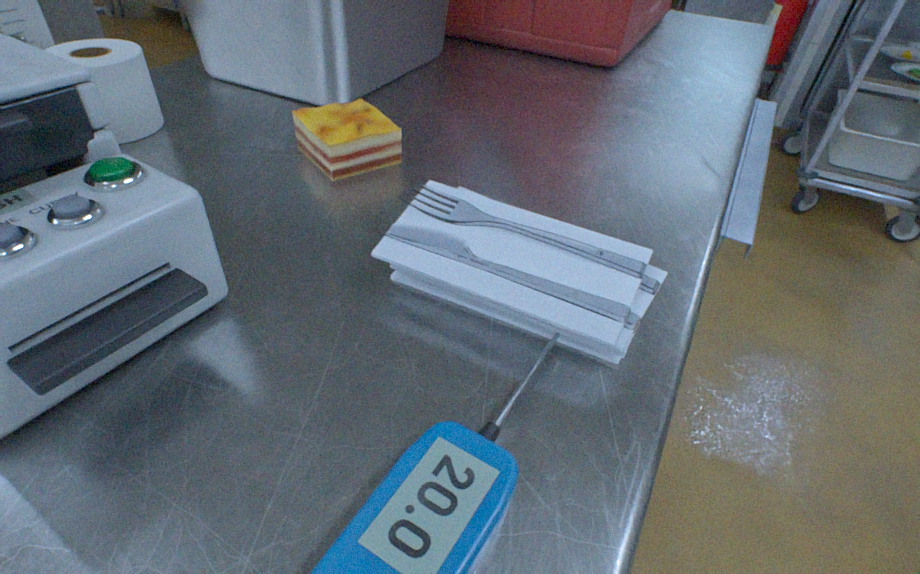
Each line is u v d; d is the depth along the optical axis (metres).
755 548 1.157
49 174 0.371
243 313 0.350
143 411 0.289
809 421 1.423
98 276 0.270
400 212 0.451
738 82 0.744
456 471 0.247
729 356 1.593
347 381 0.310
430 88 0.674
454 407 0.299
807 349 1.630
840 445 1.369
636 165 0.536
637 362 0.332
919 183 2.026
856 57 2.072
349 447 0.277
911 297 1.848
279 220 0.434
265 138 0.546
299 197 0.462
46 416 0.284
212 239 0.322
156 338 0.316
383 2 0.593
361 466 0.269
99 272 0.269
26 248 0.247
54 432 0.277
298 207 0.450
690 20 1.003
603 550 0.242
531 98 0.663
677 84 0.727
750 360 1.584
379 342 0.335
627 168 0.531
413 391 0.307
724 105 0.674
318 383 0.308
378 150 0.495
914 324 1.740
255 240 0.412
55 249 0.252
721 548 1.154
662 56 0.822
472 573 0.226
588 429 0.292
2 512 0.244
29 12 1.686
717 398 1.469
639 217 0.461
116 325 0.269
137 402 0.293
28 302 0.247
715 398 1.468
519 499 0.259
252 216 0.437
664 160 0.548
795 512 1.224
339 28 0.548
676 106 0.664
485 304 0.362
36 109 0.339
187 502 0.251
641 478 0.271
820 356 1.610
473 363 0.325
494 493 0.240
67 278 0.257
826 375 1.552
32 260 0.245
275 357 0.322
